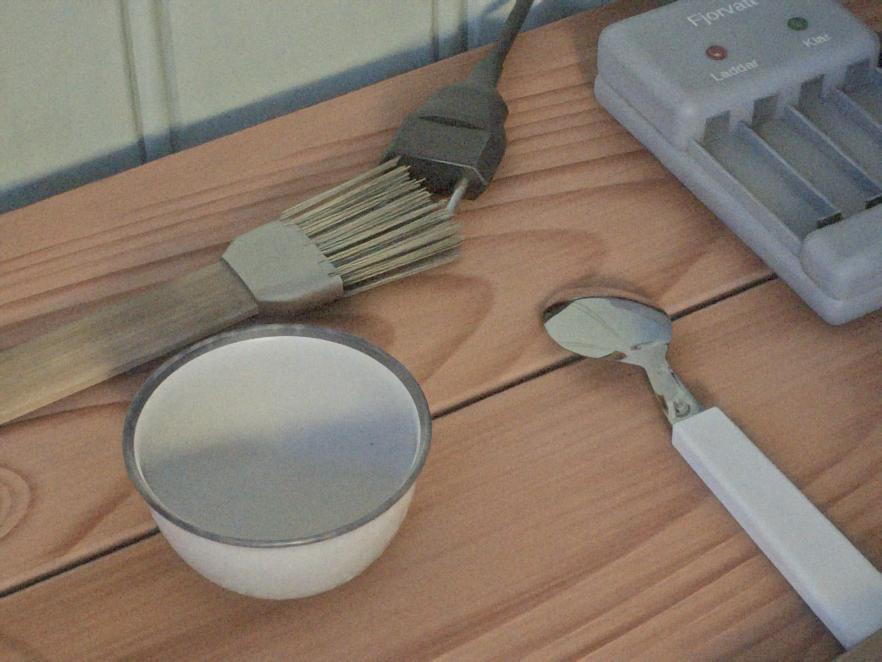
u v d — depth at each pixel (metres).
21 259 0.647
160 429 0.557
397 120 0.694
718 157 0.654
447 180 0.661
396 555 0.563
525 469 0.585
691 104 0.648
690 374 0.610
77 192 0.670
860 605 0.539
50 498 0.578
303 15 0.709
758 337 0.621
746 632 0.544
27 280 0.640
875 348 0.618
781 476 0.571
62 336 0.610
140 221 0.659
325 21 0.715
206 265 0.645
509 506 0.575
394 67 0.743
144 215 0.661
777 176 0.648
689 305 0.632
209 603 0.552
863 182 0.643
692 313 0.629
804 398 0.603
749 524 0.563
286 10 0.704
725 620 0.547
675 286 0.637
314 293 0.622
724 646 0.541
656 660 0.538
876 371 0.611
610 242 0.651
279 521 0.566
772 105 0.661
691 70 0.658
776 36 0.670
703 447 0.579
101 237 0.654
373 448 0.571
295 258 0.629
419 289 0.637
